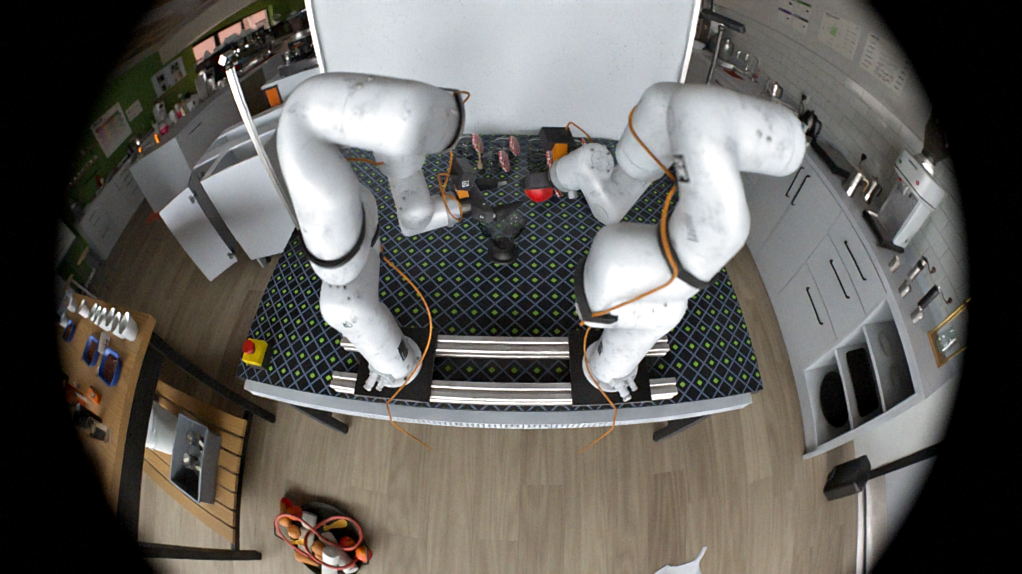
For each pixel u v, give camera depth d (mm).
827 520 832
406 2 850
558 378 747
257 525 961
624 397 640
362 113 272
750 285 1798
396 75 1106
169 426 863
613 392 677
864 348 1050
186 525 787
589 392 679
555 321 833
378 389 648
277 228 1677
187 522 804
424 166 1223
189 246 1435
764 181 1675
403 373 681
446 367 762
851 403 896
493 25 955
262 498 1059
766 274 1778
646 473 1223
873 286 803
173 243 2127
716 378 727
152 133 2701
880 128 833
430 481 1221
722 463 1204
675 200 1117
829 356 1161
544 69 1106
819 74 1256
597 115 1261
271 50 3340
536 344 761
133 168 1856
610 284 373
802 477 1057
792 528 893
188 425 964
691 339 795
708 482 1160
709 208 251
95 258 1925
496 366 765
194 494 751
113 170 2077
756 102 215
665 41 943
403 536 1066
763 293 1761
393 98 267
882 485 690
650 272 356
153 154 1838
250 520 966
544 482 1226
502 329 821
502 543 1069
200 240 1488
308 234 340
